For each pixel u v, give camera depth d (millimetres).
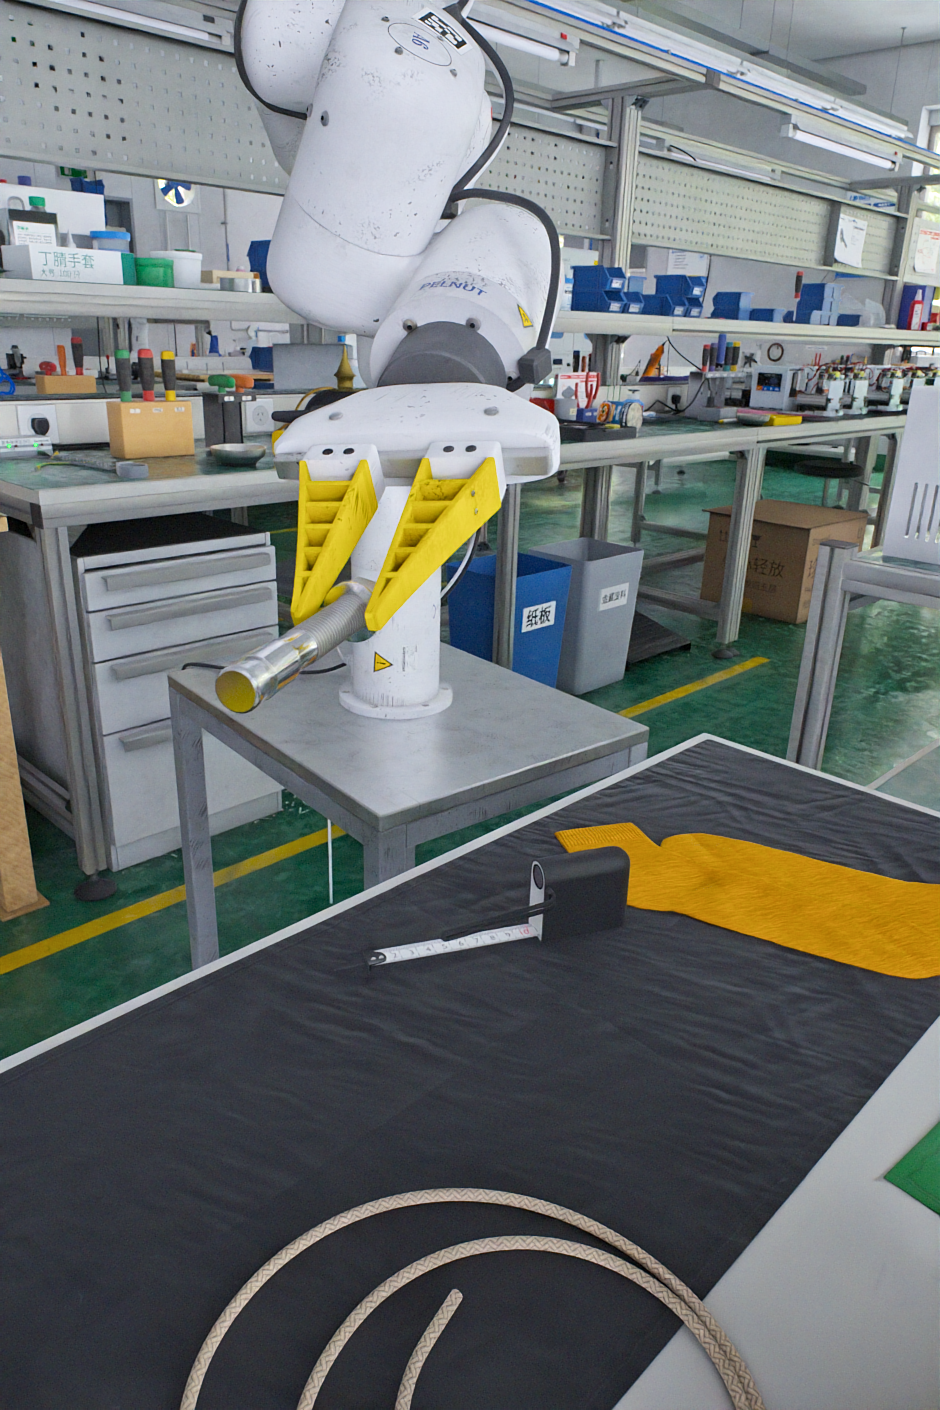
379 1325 354
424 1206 403
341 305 497
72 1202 399
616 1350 348
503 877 647
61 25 2102
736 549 3390
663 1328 357
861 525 4176
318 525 356
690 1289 371
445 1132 440
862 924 603
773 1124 451
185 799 1184
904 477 1051
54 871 2030
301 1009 516
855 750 2768
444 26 469
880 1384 341
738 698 3138
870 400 4115
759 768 825
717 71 3121
